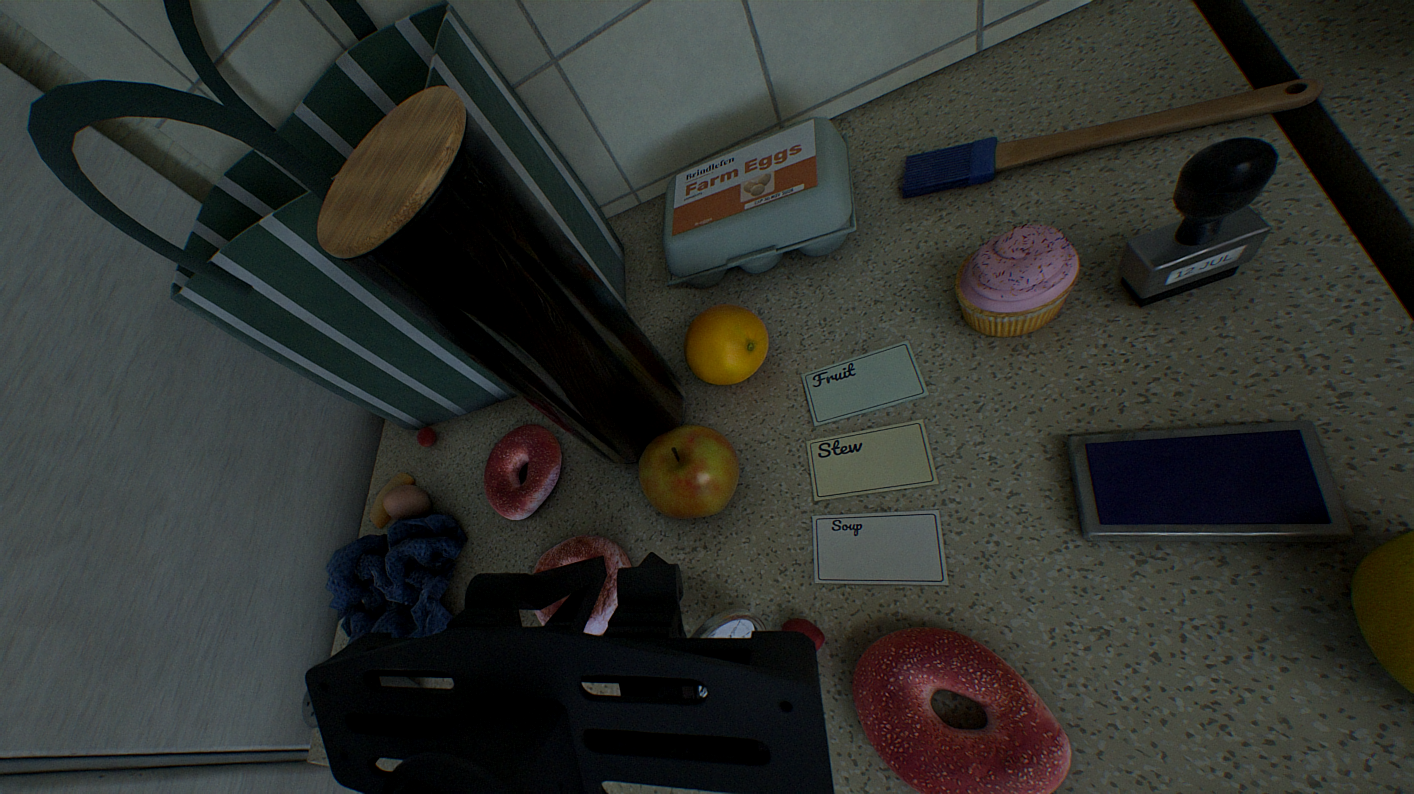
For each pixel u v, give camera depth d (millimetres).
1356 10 331
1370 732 233
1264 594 263
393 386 586
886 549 355
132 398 520
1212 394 300
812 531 386
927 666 302
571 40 469
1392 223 294
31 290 471
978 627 316
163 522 525
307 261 430
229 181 553
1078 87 403
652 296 554
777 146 445
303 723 605
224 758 545
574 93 509
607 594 421
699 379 486
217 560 559
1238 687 257
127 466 508
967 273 356
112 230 530
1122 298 339
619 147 555
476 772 111
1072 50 416
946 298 397
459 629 150
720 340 412
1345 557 254
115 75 521
